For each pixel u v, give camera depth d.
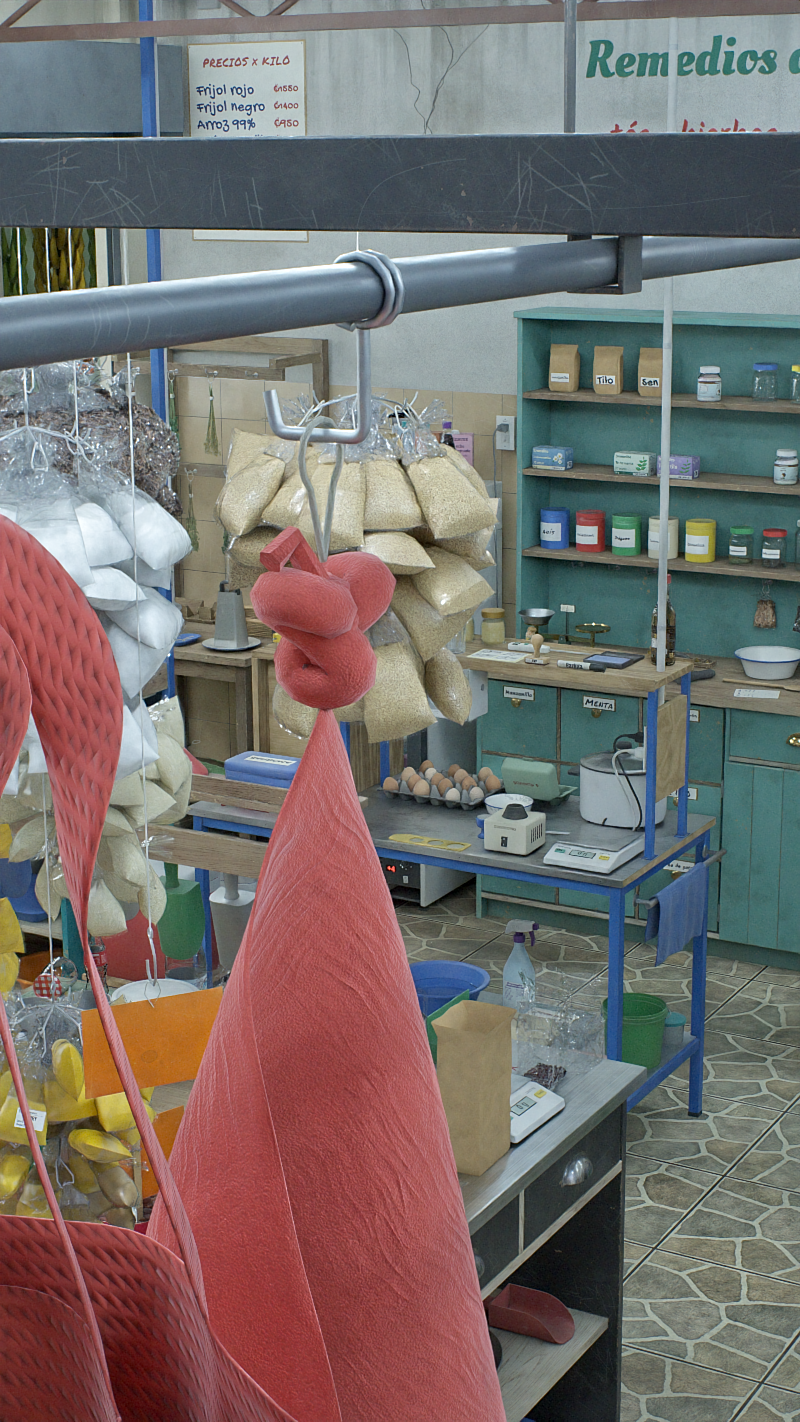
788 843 7.068
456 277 0.978
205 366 8.048
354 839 1.005
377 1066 1.024
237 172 1.208
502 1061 3.731
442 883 7.834
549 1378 4.055
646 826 5.605
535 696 7.435
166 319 0.796
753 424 7.376
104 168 1.251
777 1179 5.780
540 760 7.480
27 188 1.281
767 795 7.068
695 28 7.209
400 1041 1.030
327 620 0.944
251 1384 0.713
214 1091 0.950
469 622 5.925
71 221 1.271
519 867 5.601
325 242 8.079
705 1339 5.010
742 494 7.450
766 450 7.373
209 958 6.208
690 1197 5.687
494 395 7.871
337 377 8.179
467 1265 1.076
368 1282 1.037
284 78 8.009
